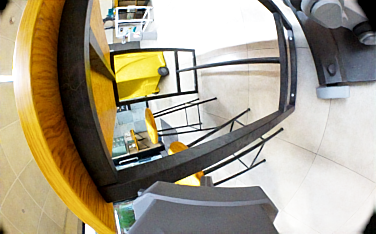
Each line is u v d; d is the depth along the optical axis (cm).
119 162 283.4
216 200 7.0
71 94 10.3
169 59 190.9
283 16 29.0
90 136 12.7
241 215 5.3
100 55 21.0
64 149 8.9
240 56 79.3
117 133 391.5
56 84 8.5
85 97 11.3
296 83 47.2
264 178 80.6
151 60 198.5
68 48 8.4
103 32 45.9
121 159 291.0
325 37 16.2
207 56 111.8
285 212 58.0
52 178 6.5
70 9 6.1
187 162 20.7
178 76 126.6
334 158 29.1
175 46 162.4
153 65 197.5
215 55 102.0
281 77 38.9
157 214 5.8
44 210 57.9
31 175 63.9
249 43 68.2
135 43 375.0
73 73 9.8
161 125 322.5
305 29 23.0
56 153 7.2
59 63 8.3
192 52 127.6
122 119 389.0
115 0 173.5
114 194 15.5
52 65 7.2
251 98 81.9
